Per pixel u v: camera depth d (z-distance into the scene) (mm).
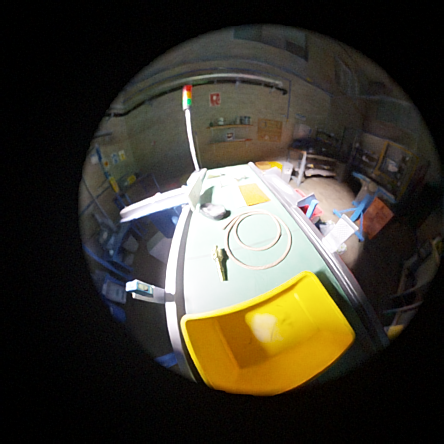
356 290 127
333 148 2685
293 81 990
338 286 157
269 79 839
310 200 414
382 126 1291
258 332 94
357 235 1111
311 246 256
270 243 264
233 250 239
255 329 99
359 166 3327
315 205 413
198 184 397
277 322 111
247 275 193
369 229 1130
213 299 139
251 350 61
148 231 972
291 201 432
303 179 2788
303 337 79
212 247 239
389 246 877
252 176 631
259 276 193
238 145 1828
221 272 180
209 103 1002
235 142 1759
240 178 600
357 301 109
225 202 398
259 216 345
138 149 767
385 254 788
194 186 342
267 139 1928
